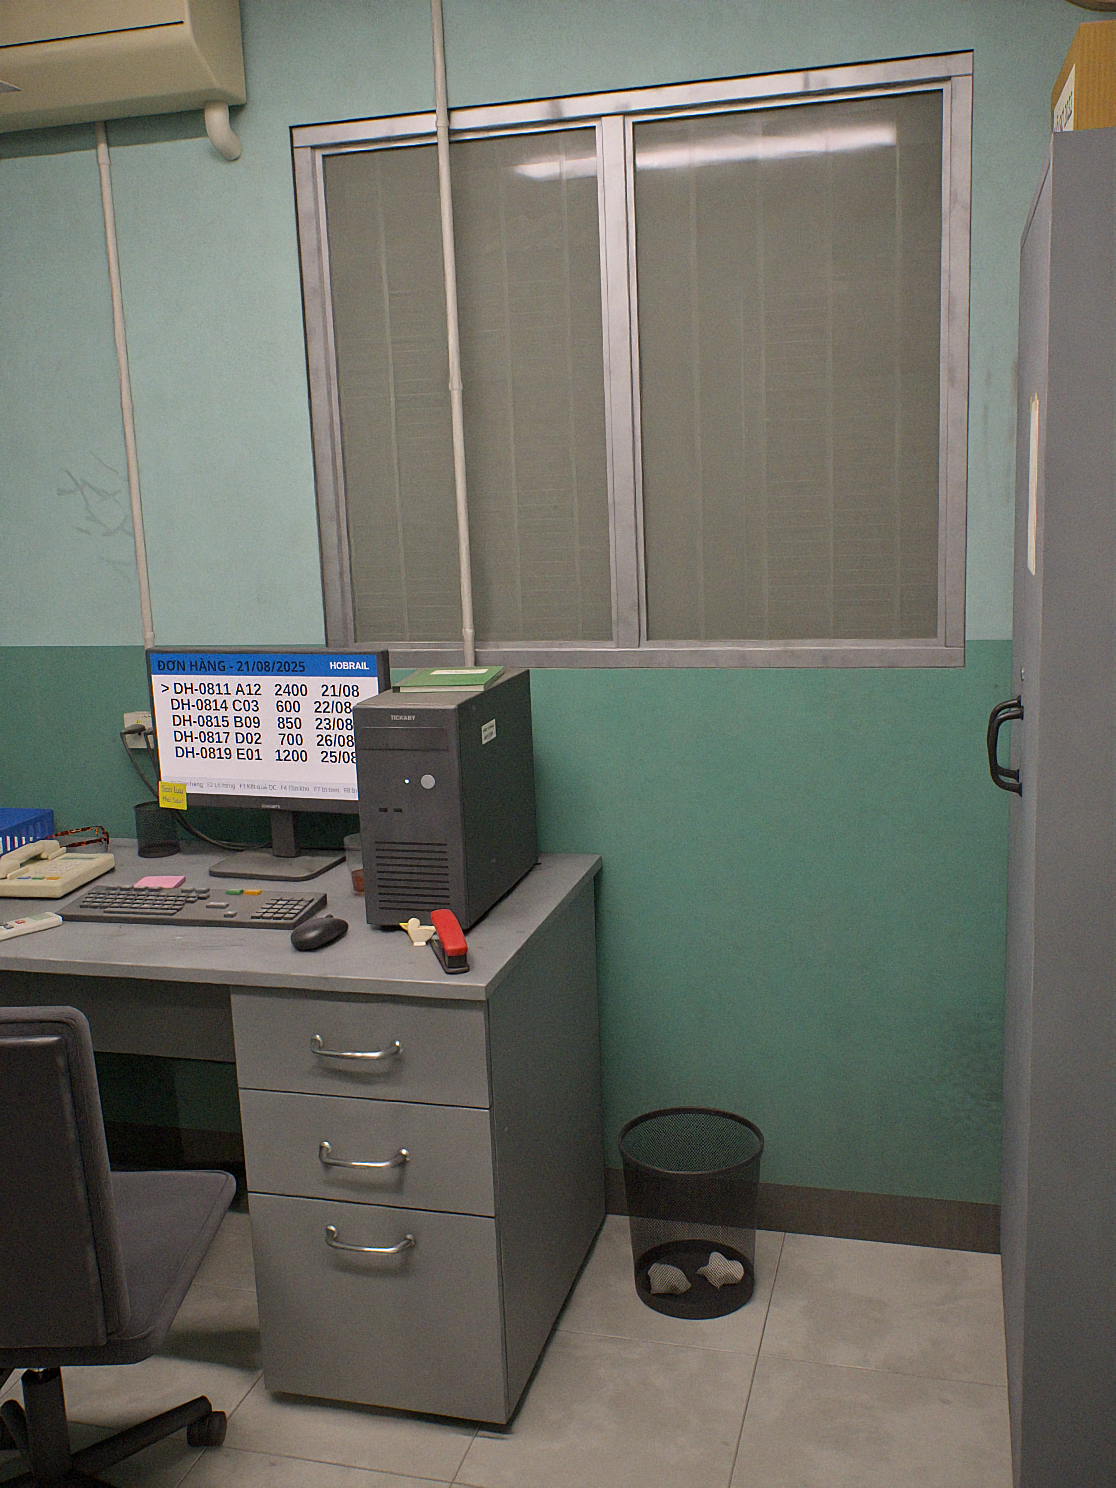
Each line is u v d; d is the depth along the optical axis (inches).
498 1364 85.14
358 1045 83.47
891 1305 98.45
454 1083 82.27
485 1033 81.20
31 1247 64.03
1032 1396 71.19
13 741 118.23
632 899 106.43
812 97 93.73
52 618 115.02
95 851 112.41
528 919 90.98
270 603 109.66
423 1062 82.54
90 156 106.52
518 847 98.10
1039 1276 69.90
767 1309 98.69
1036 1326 70.43
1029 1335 70.62
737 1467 83.17
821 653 99.76
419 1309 85.87
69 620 114.64
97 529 112.39
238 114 102.89
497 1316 84.51
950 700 97.52
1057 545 63.22
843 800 100.80
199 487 109.36
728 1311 98.07
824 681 99.54
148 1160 122.75
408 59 98.92
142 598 111.69
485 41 97.31
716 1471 82.91
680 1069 108.04
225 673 103.80
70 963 86.81
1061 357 61.71
